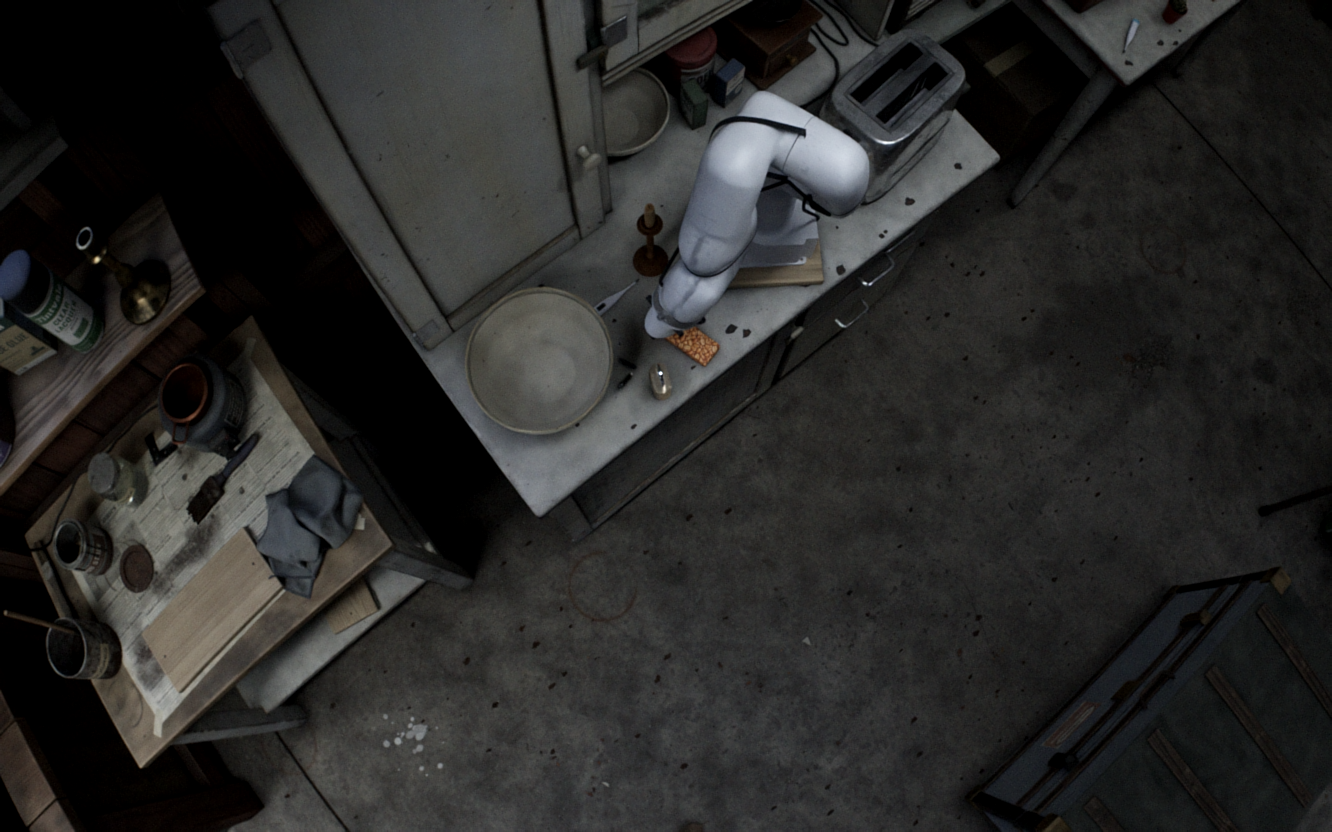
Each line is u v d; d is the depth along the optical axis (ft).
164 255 3.068
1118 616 7.615
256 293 4.393
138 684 3.643
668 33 3.639
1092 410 8.148
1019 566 7.578
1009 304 8.297
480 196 3.639
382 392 6.823
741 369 5.884
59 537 3.510
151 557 3.874
